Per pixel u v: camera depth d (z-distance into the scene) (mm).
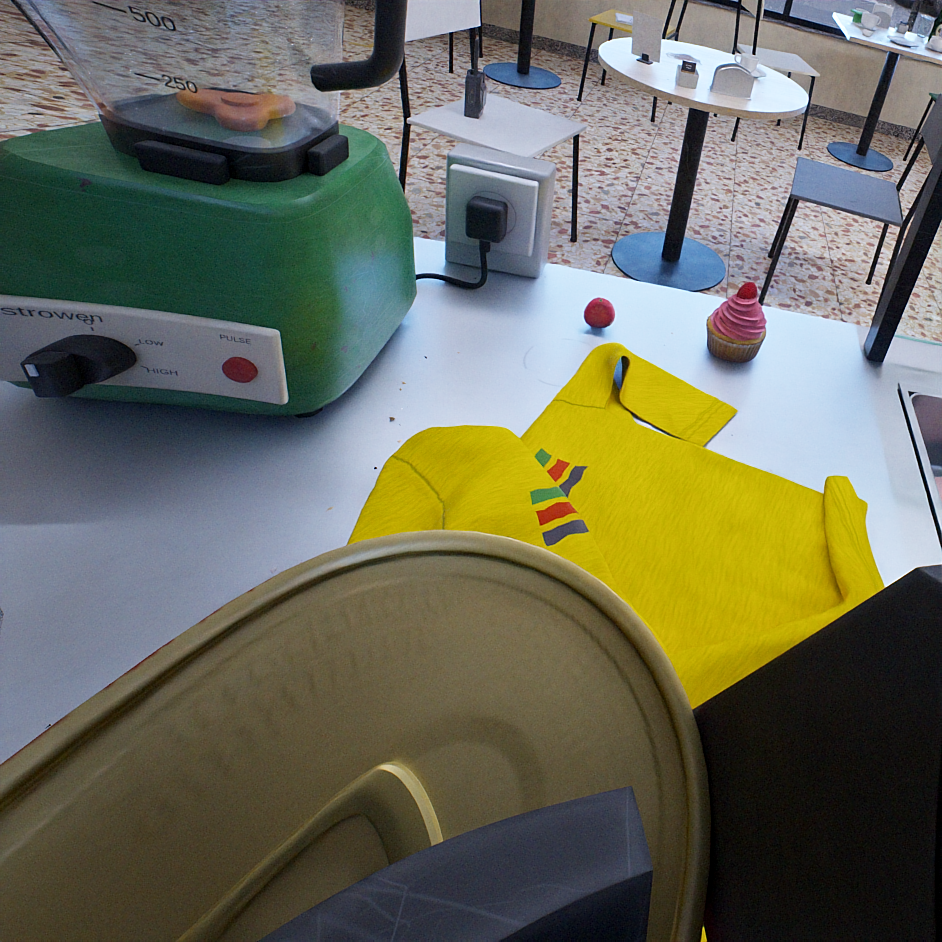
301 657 96
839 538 533
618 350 635
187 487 455
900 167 4420
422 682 97
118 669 377
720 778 95
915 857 55
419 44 4132
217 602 402
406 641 99
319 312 483
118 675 375
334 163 505
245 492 459
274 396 483
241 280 450
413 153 2911
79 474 455
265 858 87
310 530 447
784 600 490
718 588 485
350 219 507
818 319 831
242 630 96
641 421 611
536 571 107
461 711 97
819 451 635
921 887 54
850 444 654
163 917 86
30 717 365
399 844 88
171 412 500
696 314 775
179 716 92
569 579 107
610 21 3812
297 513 455
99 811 89
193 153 443
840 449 644
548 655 103
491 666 100
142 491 449
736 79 2113
